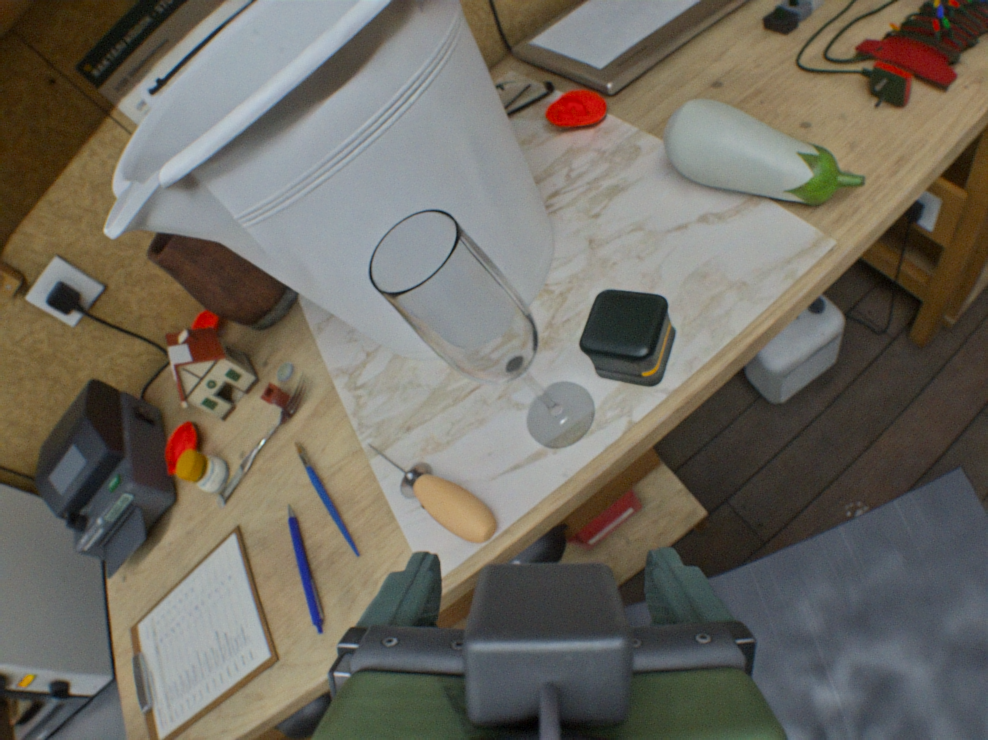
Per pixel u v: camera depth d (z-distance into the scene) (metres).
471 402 0.463
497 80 0.698
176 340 0.569
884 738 0.288
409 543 0.427
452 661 0.114
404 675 0.107
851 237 0.373
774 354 1.032
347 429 0.517
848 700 0.313
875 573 0.344
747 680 0.098
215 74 0.403
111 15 0.440
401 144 0.296
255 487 0.541
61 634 0.603
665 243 0.449
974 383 0.988
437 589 0.204
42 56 0.427
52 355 0.649
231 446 0.591
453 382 0.482
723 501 1.161
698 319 0.403
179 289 0.708
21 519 0.665
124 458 0.563
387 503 0.456
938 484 0.348
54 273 0.577
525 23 0.703
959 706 0.273
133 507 0.555
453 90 0.307
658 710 0.091
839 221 0.384
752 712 0.086
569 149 0.560
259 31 0.405
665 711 0.090
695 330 0.400
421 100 0.289
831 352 1.079
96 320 0.638
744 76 0.501
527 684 0.088
